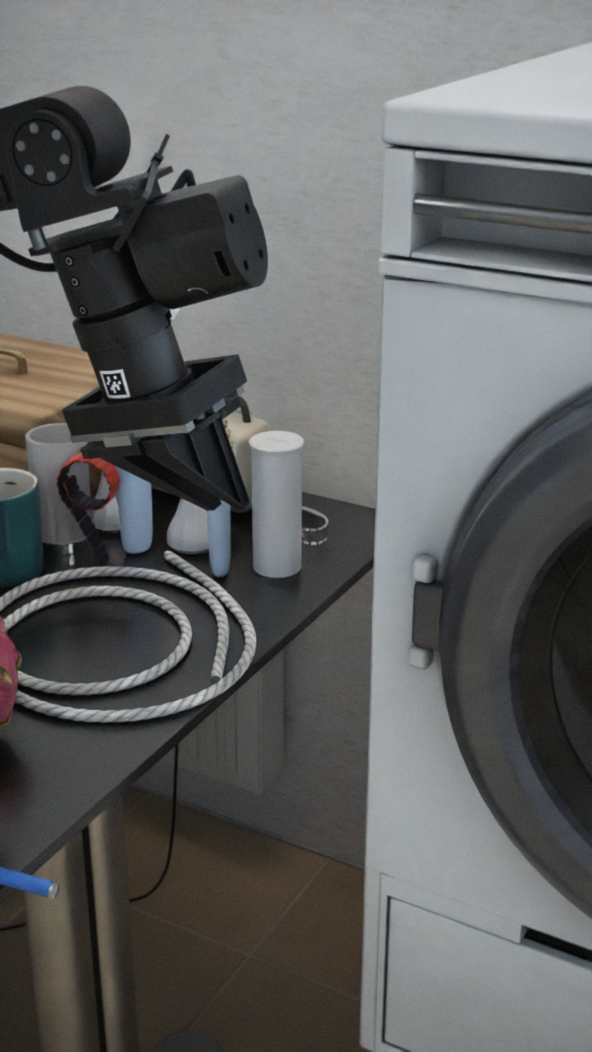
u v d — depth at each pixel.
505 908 1.081
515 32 1.441
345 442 1.747
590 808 0.981
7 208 0.802
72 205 0.778
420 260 0.903
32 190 0.782
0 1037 1.724
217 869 2.019
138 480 1.329
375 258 1.625
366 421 1.719
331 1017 1.756
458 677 0.965
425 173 0.893
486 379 0.912
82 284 0.809
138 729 1.084
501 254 0.894
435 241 0.926
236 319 1.758
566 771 0.980
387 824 1.110
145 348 0.824
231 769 1.939
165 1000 1.782
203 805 2.142
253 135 1.643
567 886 0.988
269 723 1.903
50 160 0.771
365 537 1.405
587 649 1.171
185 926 1.909
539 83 0.945
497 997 1.123
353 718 1.919
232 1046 1.711
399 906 1.138
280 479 1.277
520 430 0.914
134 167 1.746
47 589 1.299
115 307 0.812
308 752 1.987
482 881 1.083
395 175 0.881
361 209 1.609
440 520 0.972
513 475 0.895
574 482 0.862
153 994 1.791
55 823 0.976
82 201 0.776
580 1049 1.099
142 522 1.350
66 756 1.051
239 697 1.881
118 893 1.383
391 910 1.145
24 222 0.792
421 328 0.921
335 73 1.560
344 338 1.689
